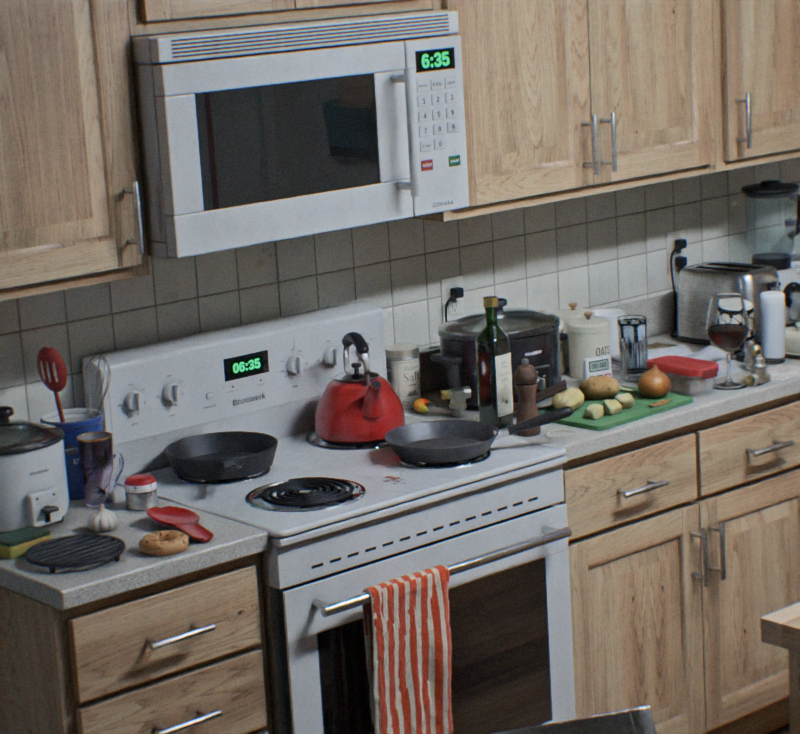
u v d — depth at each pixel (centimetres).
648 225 525.6
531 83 447.0
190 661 367.9
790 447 475.5
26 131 366.1
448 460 410.6
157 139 380.2
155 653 362.6
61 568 358.9
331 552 383.2
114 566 358.2
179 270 430.9
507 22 440.0
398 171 415.2
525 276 498.7
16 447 375.5
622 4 462.7
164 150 378.9
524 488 415.2
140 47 378.8
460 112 424.3
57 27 367.6
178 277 431.0
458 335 454.0
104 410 412.6
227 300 440.2
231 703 375.3
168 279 429.4
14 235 367.3
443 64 419.4
